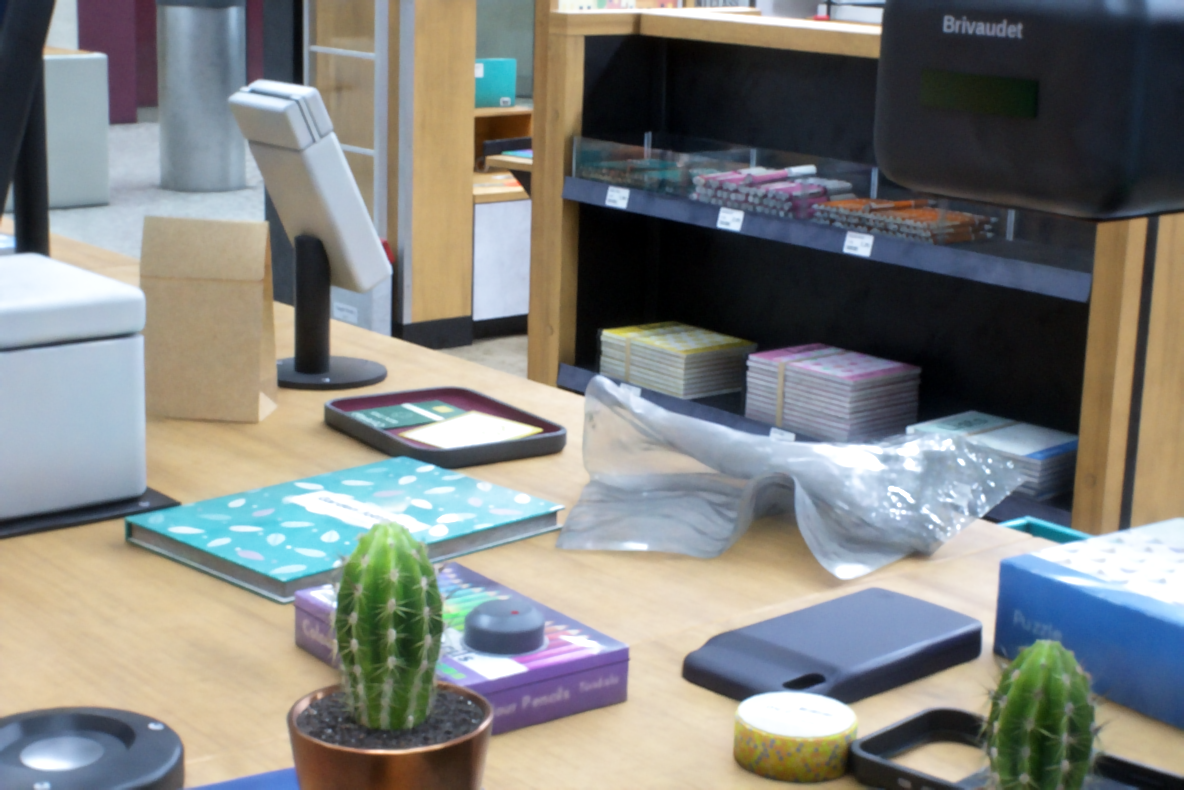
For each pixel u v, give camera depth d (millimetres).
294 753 681
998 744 690
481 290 6095
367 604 670
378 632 672
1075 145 542
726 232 3254
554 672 938
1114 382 2477
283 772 789
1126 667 977
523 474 1347
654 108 3314
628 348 3191
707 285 3303
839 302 3085
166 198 8827
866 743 898
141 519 1179
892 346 3015
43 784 816
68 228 7973
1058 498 2644
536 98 4186
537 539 1211
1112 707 980
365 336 1754
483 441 1398
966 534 1247
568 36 3183
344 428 1429
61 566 1137
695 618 1085
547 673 936
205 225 1453
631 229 3347
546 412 1513
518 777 881
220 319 1452
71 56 8349
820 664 981
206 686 972
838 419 2870
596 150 3267
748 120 3185
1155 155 546
